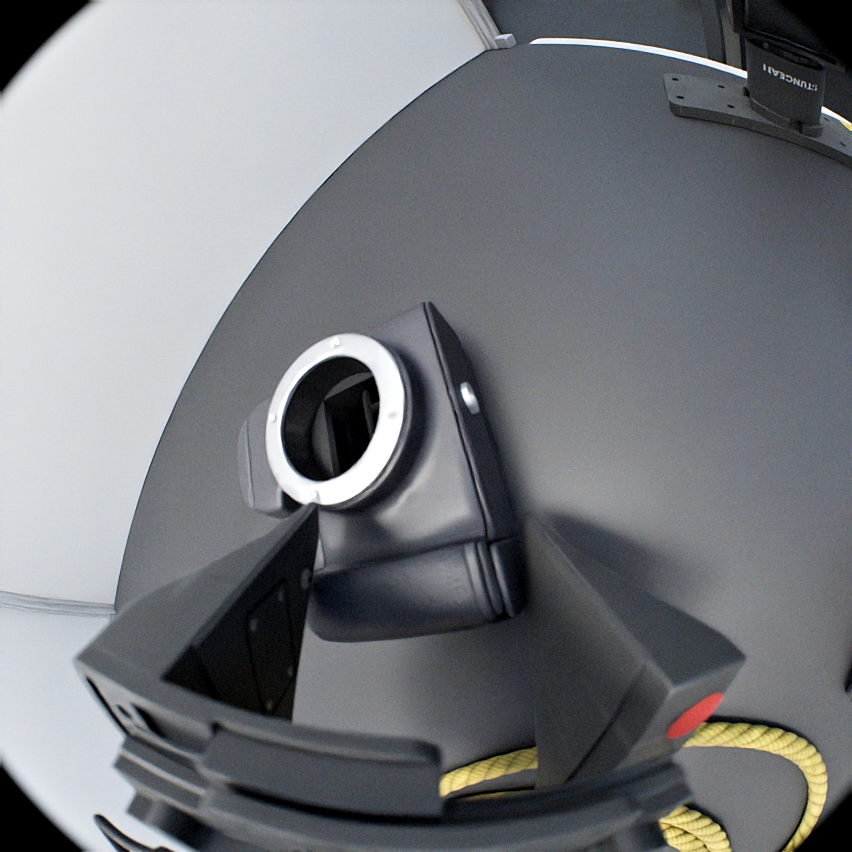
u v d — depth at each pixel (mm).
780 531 88
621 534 121
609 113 166
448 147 227
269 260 305
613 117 164
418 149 245
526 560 106
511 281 170
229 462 249
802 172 91
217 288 304
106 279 209
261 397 246
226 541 232
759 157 108
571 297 153
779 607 80
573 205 163
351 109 261
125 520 354
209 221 254
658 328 131
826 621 64
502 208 185
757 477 99
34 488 223
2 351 142
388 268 215
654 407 126
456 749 123
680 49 507
